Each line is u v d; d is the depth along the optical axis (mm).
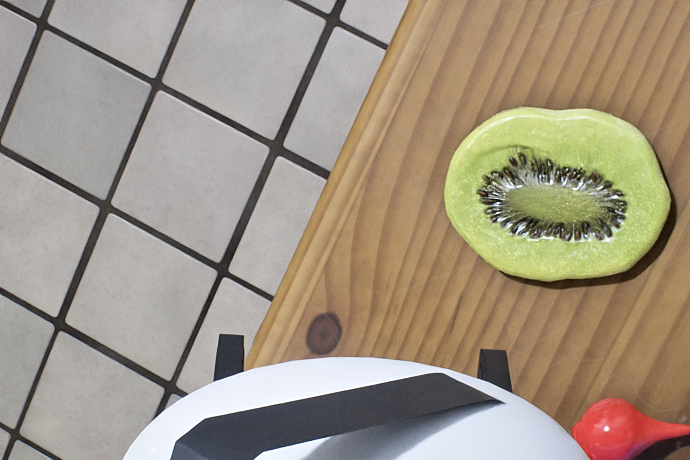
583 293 386
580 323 387
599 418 377
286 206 1306
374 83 390
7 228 1365
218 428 198
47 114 1337
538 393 393
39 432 1396
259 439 197
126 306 1354
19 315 1378
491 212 381
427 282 394
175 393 1360
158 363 1357
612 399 381
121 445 1380
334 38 1271
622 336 385
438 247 391
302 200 1302
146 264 1343
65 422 1388
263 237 1316
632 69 373
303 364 239
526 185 378
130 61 1312
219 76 1298
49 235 1357
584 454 242
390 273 395
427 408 222
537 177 377
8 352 1387
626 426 375
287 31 1278
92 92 1325
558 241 379
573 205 376
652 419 380
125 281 1350
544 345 390
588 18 373
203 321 1342
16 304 1377
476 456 221
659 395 386
